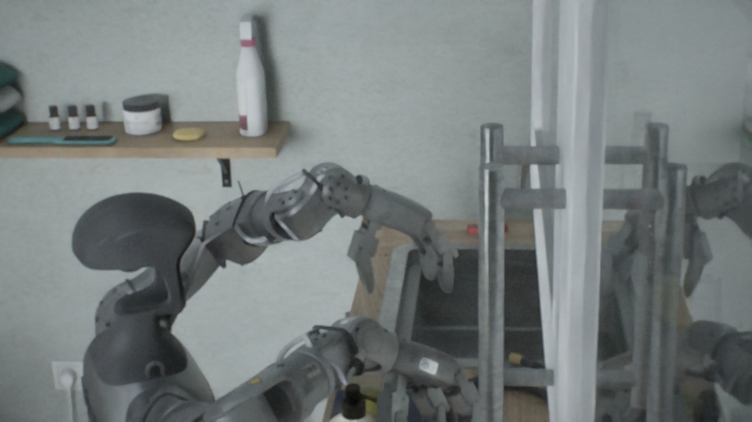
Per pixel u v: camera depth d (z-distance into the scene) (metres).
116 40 2.789
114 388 1.370
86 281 3.024
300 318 3.008
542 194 0.553
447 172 2.834
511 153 0.612
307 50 2.757
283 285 2.979
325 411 1.741
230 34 2.760
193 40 2.773
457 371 1.356
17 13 2.787
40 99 2.858
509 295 2.301
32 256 3.012
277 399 1.206
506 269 2.286
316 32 2.740
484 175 0.551
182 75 2.806
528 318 2.311
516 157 0.612
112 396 1.367
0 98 2.740
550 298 0.723
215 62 2.787
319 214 1.424
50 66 2.826
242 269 2.973
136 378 1.373
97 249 1.334
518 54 2.717
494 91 2.753
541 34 1.003
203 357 3.073
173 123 2.829
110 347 1.405
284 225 1.427
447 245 1.472
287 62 2.772
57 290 3.040
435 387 1.352
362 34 2.733
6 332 3.097
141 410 1.324
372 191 1.447
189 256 1.539
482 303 0.575
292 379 1.198
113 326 1.415
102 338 1.432
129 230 1.339
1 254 3.017
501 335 0.581
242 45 2.669
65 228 2.975
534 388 1.759
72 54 2.811
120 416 1.356
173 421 1.231
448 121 2.789
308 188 1.430
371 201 1.442
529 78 2.735
